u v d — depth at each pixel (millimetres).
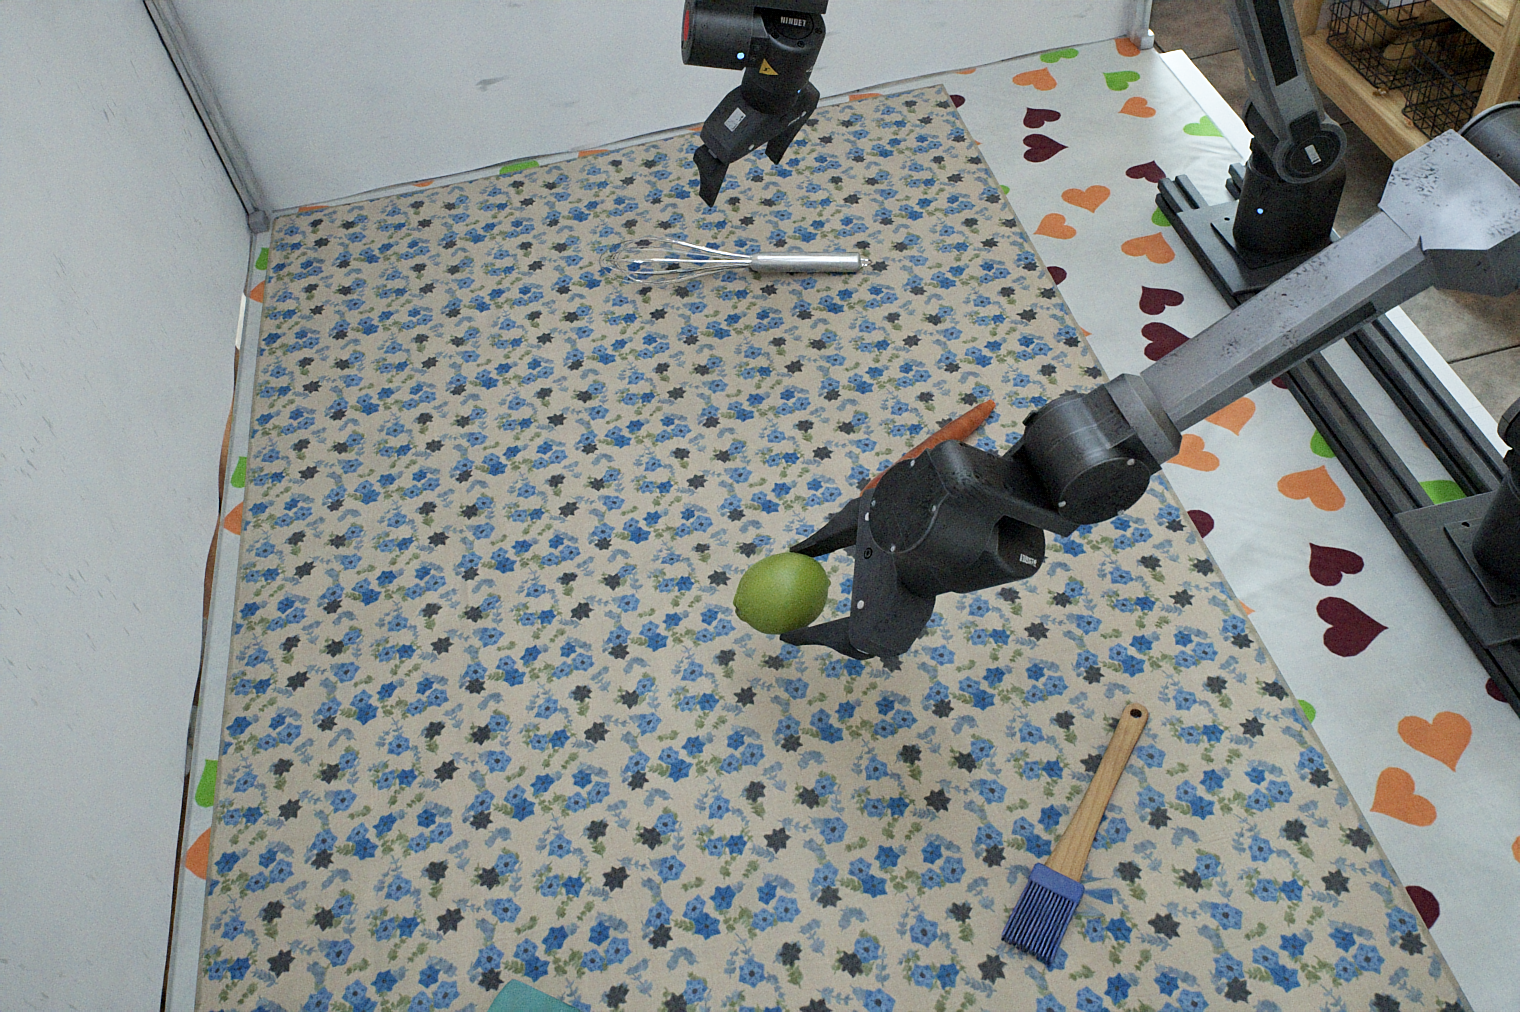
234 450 1234
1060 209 1350
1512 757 891
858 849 895
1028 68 1536
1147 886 857
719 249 1365
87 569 910
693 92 1504
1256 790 894
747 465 1150
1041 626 1002
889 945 848
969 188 1390
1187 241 1281
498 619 1062
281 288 1397
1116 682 962
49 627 842
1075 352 1203
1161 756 919
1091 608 1009
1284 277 694
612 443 1186
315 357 1313
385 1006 856
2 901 719
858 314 1271
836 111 1517
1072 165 1399
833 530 887
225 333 1319
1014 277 1284
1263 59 1052
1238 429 1119
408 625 1068
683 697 992
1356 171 2539
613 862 907
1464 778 885
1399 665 949
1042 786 911
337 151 1462
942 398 1181
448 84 1432
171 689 1007
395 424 1234
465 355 1291
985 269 1297
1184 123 1428
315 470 1203
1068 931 842
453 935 884
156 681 984
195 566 1114
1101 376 1178
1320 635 973
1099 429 710
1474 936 813
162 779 955
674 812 928
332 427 1240
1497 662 928
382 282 1386
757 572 892
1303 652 965
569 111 1482
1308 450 1095
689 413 1202
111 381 1019
